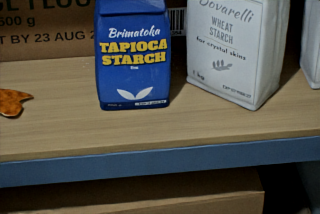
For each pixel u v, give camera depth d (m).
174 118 1.040
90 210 1.117
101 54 0.990
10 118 1.041
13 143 1.008
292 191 1.292
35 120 1.038
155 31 0.977
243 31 0.979
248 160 1.044
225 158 1.038
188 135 1.017
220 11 0.984
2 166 1.003
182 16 1.104
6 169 1.007
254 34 0.973
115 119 1.039
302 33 1.080
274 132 1.022
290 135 1.028
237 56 1.006
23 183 1.025
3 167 1.004
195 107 1.055
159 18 0.971
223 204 1.143
